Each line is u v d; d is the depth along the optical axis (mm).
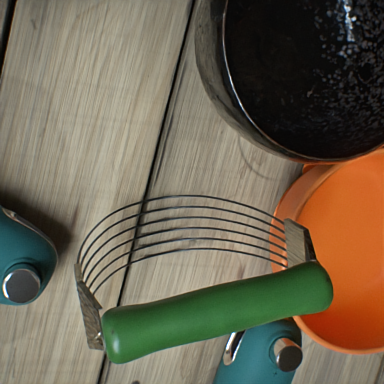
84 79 283
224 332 188
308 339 356
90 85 284
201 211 316
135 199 304
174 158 305
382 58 287
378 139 253
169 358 330
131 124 294
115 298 312
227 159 315
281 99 299
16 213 287
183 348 331
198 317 183
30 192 287
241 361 306
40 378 309
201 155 309
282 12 291
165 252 314
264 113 294
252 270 334
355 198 334
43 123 281
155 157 314
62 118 284
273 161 323
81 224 298
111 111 290
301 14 294
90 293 196
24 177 284
